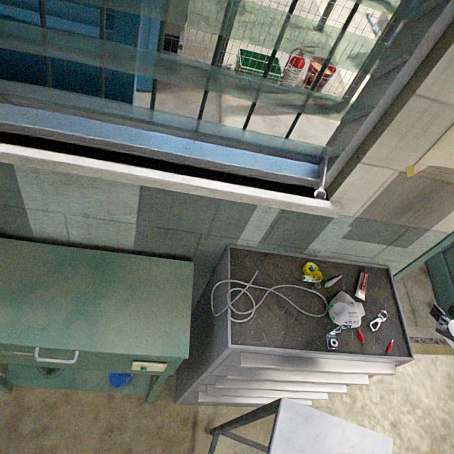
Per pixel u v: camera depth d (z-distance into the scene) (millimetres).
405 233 1132
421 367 2232
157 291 1117
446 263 2548
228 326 1016
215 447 1583
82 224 1080
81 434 1582
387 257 1256
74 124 862
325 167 939
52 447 1524
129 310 1062
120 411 1677
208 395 1379
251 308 1076
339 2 5192
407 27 758
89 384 1555
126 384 1575
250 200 943
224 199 986
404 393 2106
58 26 1012
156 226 1092
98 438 1592
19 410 1564
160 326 1061
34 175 903
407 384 2143
